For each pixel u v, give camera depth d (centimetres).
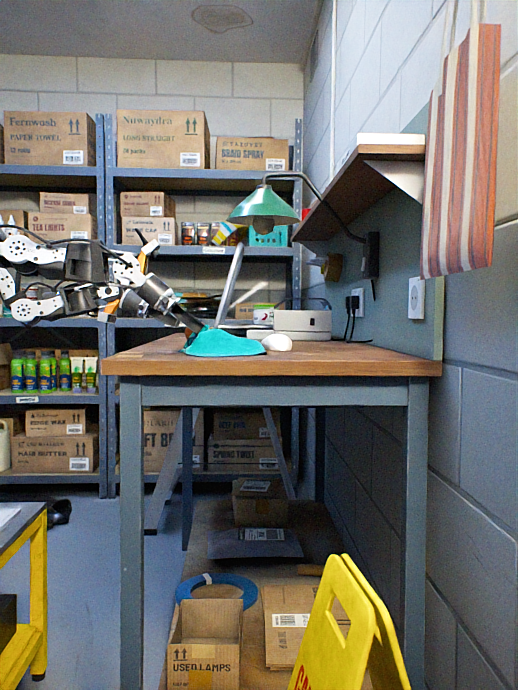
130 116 312.0
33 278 359.8
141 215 316.9
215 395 114.9
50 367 321.0
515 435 85.8
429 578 123.8
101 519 287.9
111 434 316.9
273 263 365.2
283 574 182.7
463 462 105.0
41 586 161.8
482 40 82.3
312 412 311.0
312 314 187.7
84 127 310.9
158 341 178.1
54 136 311.7
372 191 145.5
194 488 338.5
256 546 190.7
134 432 114.2
